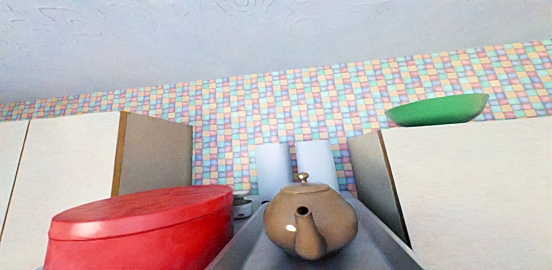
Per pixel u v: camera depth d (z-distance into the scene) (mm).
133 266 200
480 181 329
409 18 538
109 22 476
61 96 944
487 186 326
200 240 244
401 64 760
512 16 561
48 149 502
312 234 188
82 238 198
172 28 513
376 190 451
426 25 575
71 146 495
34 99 960
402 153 357
